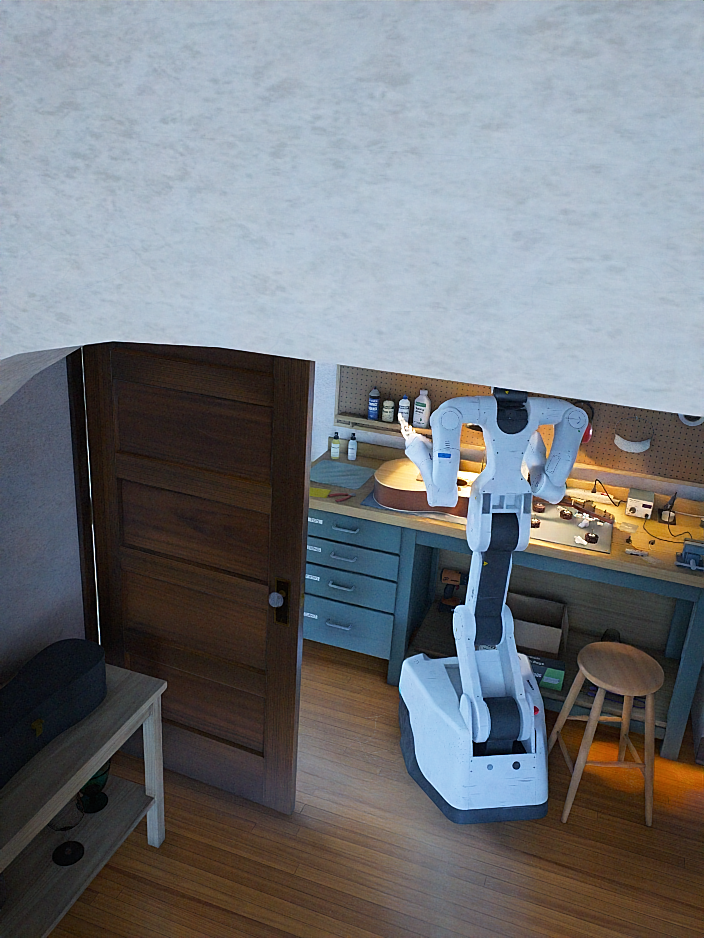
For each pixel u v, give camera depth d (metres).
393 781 3.080
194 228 0.348
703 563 3.089
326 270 0.333
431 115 0.300
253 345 0.356
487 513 2.797
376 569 3.474
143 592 2.829
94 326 0.382
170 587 2.771
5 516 2.383
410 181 0.310
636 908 2.605
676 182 0.279
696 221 0.281
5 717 2.098
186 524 2.654
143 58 0.331
